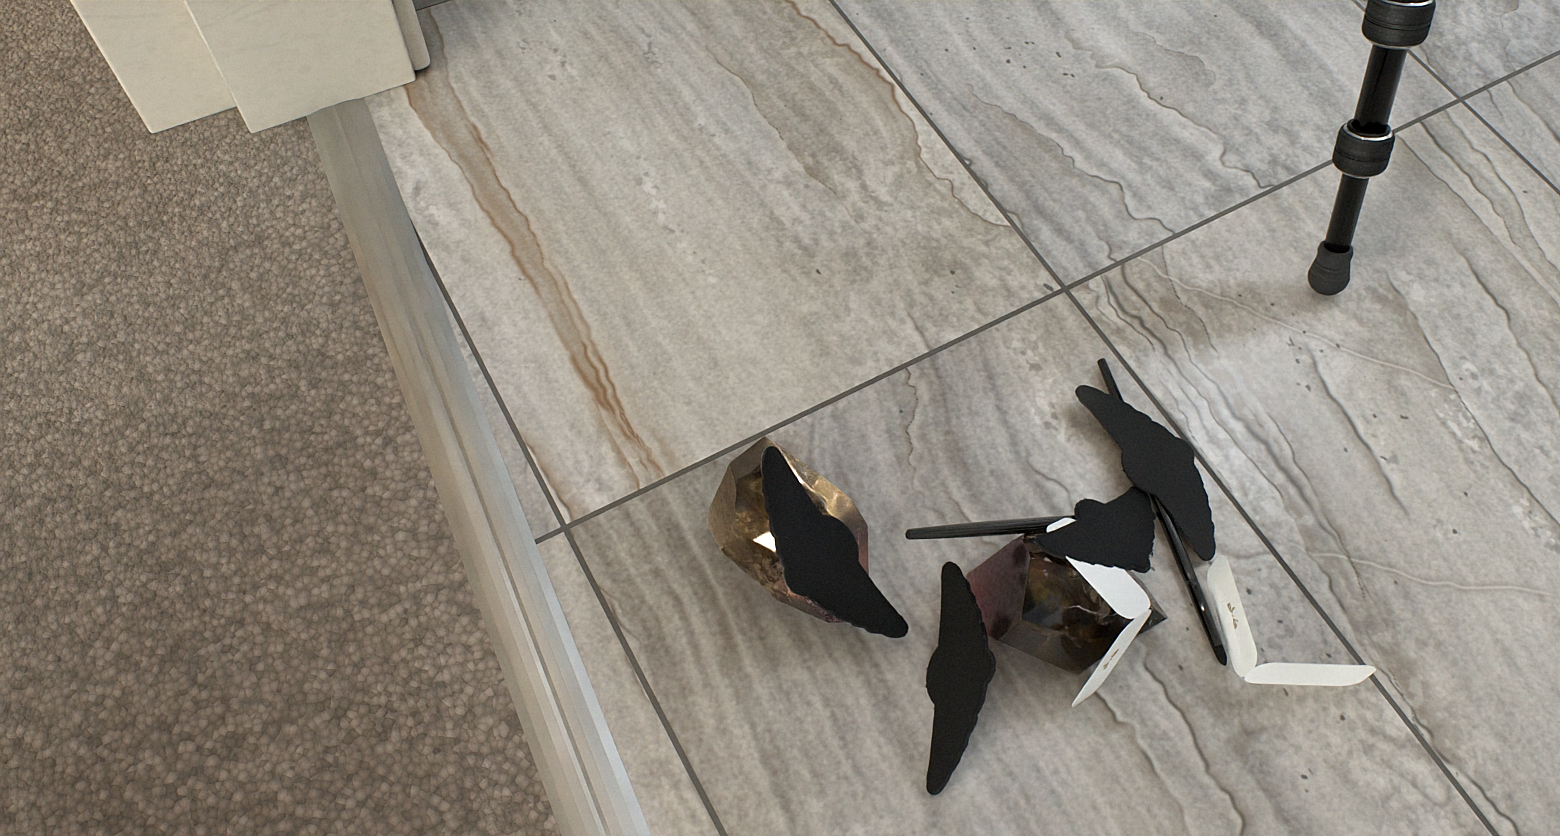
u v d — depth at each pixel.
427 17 0.795
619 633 0.596
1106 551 0.568
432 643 0.593
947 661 0.574
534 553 0.615
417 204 0.721
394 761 0.565
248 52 0.699
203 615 0.599
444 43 0.784
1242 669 0.575
